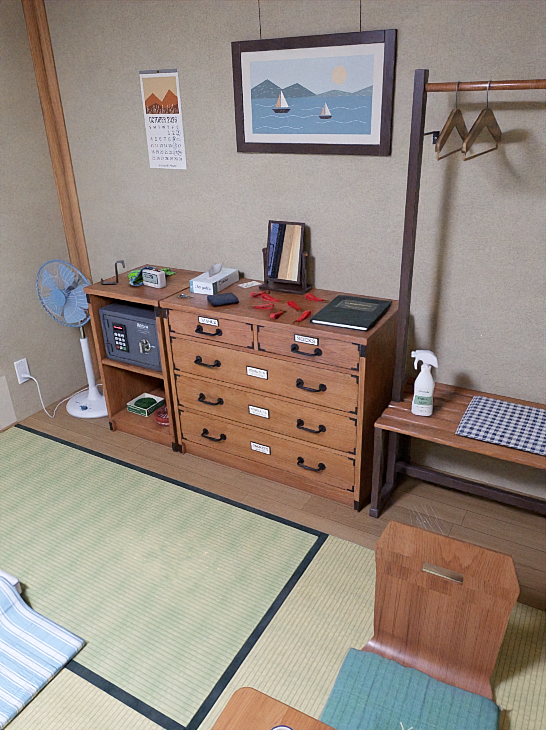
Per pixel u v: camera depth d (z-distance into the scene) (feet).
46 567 6.760
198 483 8.137
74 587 6.472
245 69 7.314
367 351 6.522
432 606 5.253
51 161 9.378
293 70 7.015
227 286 8.211
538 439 6.354
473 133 5.254
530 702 5.123
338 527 7.239
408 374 7.920
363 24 6.460
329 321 6.733
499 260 6.733
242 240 8.409
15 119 8.693
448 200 6.752
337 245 7.686
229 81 7.530
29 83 8.779
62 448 9.050
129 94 8.385
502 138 6.220
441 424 6.728
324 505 7.630
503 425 6.636
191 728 4.994
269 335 7.076
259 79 7.274
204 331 7.586
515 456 6.108
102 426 9.618
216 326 7.447
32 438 9.341
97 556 6.899
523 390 7.203
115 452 8.904
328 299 7.605
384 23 6.350
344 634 5.816
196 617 6.055
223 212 8.381
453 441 6.398
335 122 7.010
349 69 6.686
